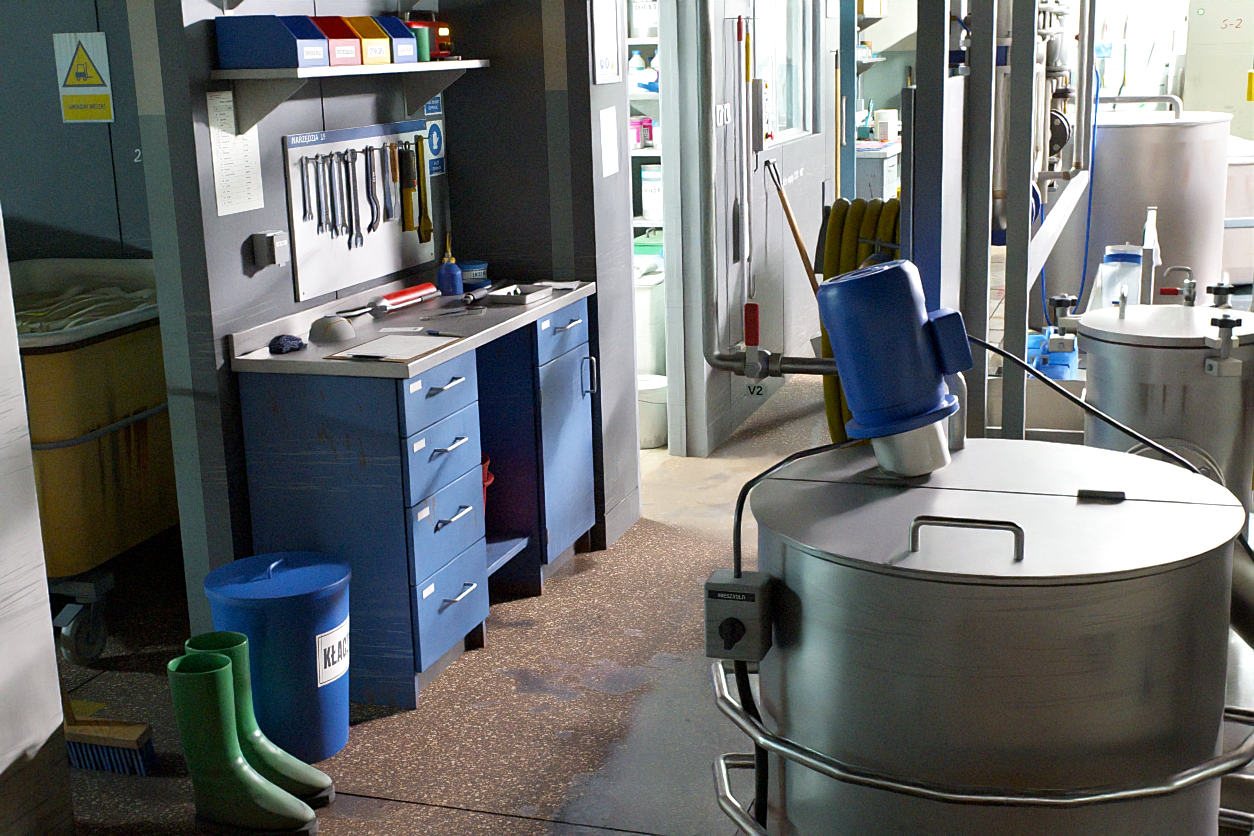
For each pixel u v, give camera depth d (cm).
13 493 314.9
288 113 416.1
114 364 427.9
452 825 341.0
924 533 191.3
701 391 629.8
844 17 1019.7
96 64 541.8
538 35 490.2
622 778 360.2
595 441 515.5
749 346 232.0
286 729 367.5
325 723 372.1
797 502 205.7
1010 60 362.8
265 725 367.2
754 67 675.5
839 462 224.0
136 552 536.2
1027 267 359.2
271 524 402.6
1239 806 287.3
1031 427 456.1
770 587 198.2
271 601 357.2
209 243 384.2
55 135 553.8
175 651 445.8
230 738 336.4
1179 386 312.0
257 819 334.6
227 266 392.0
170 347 392.2
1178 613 182.7
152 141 380.4
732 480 601.2
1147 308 328.1
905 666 183.1
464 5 495.6
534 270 508.5
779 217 739.7
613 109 509.9
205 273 384.2
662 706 398.5
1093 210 652.2
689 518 554.9
